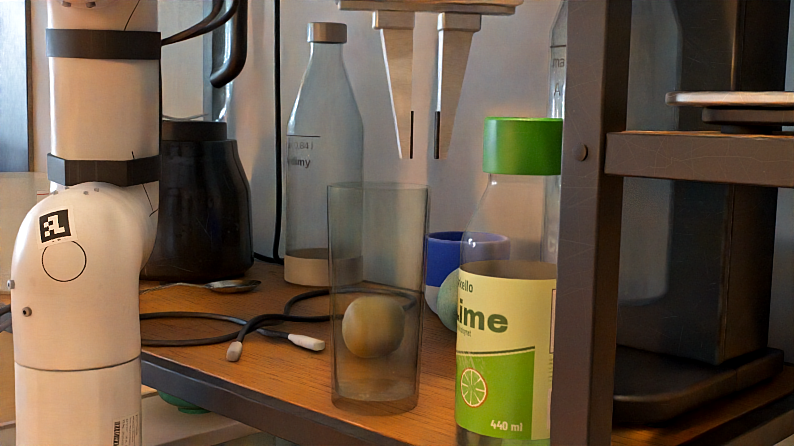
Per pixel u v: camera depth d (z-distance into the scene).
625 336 0.690
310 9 1.140
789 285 0.767
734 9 0.619
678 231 0.656
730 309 0.649
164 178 1.001
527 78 0.930
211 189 1.014
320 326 0.839
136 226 0.646
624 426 0.586
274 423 0.612
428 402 0.626
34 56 1.631
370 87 1.079
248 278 1.069
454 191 1.004
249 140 1.238
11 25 1.662
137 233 0.643
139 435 0.646
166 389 0.697
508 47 0.943
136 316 0.631
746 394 0.660
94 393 0.609
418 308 0.925
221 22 0.697
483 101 0.969
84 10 0.674
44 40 1.603
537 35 0.919
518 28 0.934
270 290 1.001
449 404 0.622
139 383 0.643
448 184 1.009
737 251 0.648
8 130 1.697
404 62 0.638
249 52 1.226
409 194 1.049
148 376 0.713
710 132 0.452
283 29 1.177
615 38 0.431
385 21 0.631
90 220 0.600
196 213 1.006
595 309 0.440
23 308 0.597
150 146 0.731
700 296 0.648
